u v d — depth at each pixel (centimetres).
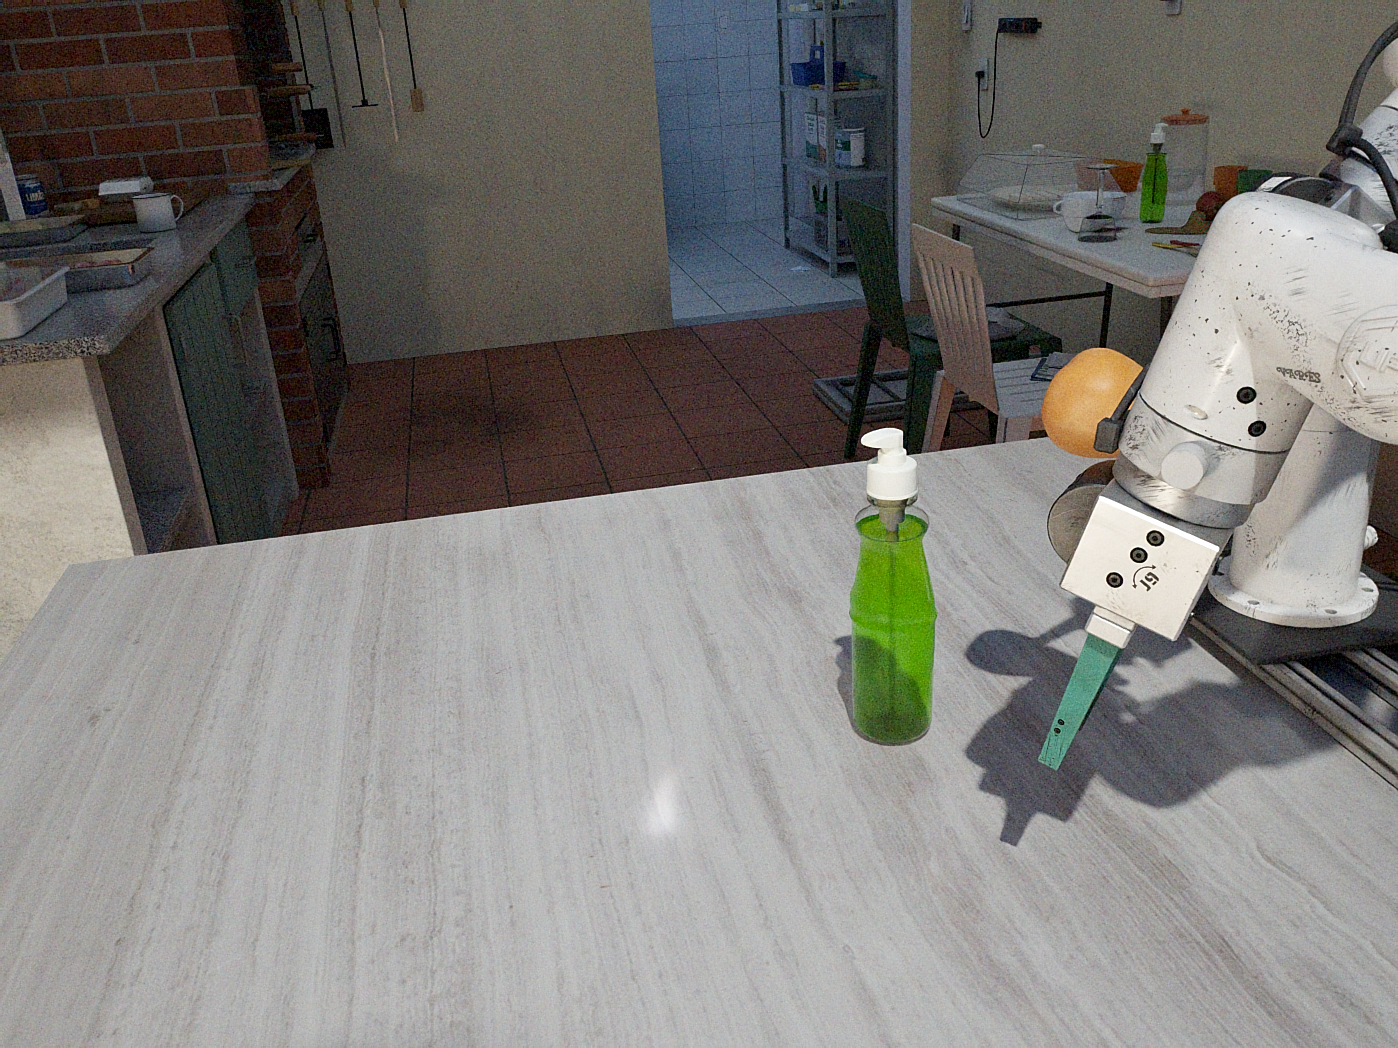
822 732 90.6
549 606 112.9
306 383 368.8
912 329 338.9
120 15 323.8
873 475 81.7
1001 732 89.1
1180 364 57.1
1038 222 311.9
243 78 335.1
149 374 240.3
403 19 475.6
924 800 82.2
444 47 482.2
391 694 99.9
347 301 510.7
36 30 321.4
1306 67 308.0
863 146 605.1
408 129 490.7
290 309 360.0
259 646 109.3
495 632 108.8
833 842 78.8
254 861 80.8
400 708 97.7
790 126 775.9
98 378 195.4
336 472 394.0
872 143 630.3
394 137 490.8
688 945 71.0
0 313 186.3
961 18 504.4
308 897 77.1
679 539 125.2
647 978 68.8
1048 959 68.1
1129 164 394.5
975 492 131.6
